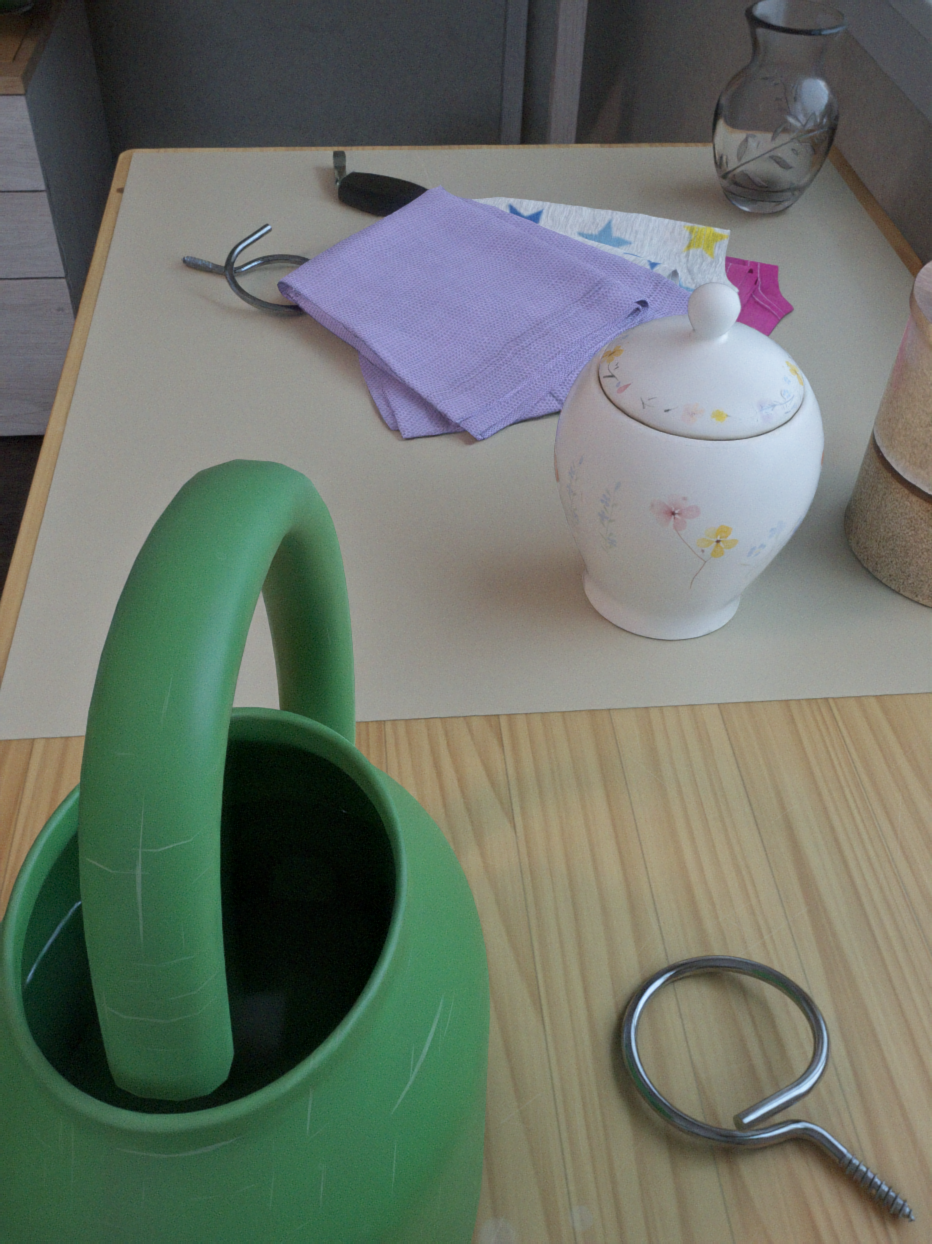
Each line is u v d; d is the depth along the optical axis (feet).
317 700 1.147
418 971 0.809
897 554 1.666
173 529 0.698
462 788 1.434
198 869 0.636
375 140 7.331
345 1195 0.744
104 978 0.662
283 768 1.071
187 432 1.925
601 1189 1.108
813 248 2.432
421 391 1.969
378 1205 0.761
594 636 1.620
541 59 7.087
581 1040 1.211
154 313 2.182
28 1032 0.723
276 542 0.747
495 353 2.022
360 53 6.971
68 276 5.709
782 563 1.738
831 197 2.602
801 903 1.333
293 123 7.215
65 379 2.026
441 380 1.995
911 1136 1.151
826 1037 1.158
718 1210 1.098
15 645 1.579
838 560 1.746
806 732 1.512
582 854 1.371
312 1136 0.729
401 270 2.160
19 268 5.589
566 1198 1.101
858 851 1.385
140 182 2.560
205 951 0.658
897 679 1.579
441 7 6.837
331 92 7.109
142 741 0.623
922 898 1.342
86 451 1.882
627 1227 1.085
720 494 1.382
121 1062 0.699
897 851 1.386
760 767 1.469
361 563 1.713
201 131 7.198
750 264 2.328
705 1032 1.221
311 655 1.101
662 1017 1.231
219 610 0.659
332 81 7.066
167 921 0.637
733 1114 1.161
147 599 0.657
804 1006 1.195
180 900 0.635
